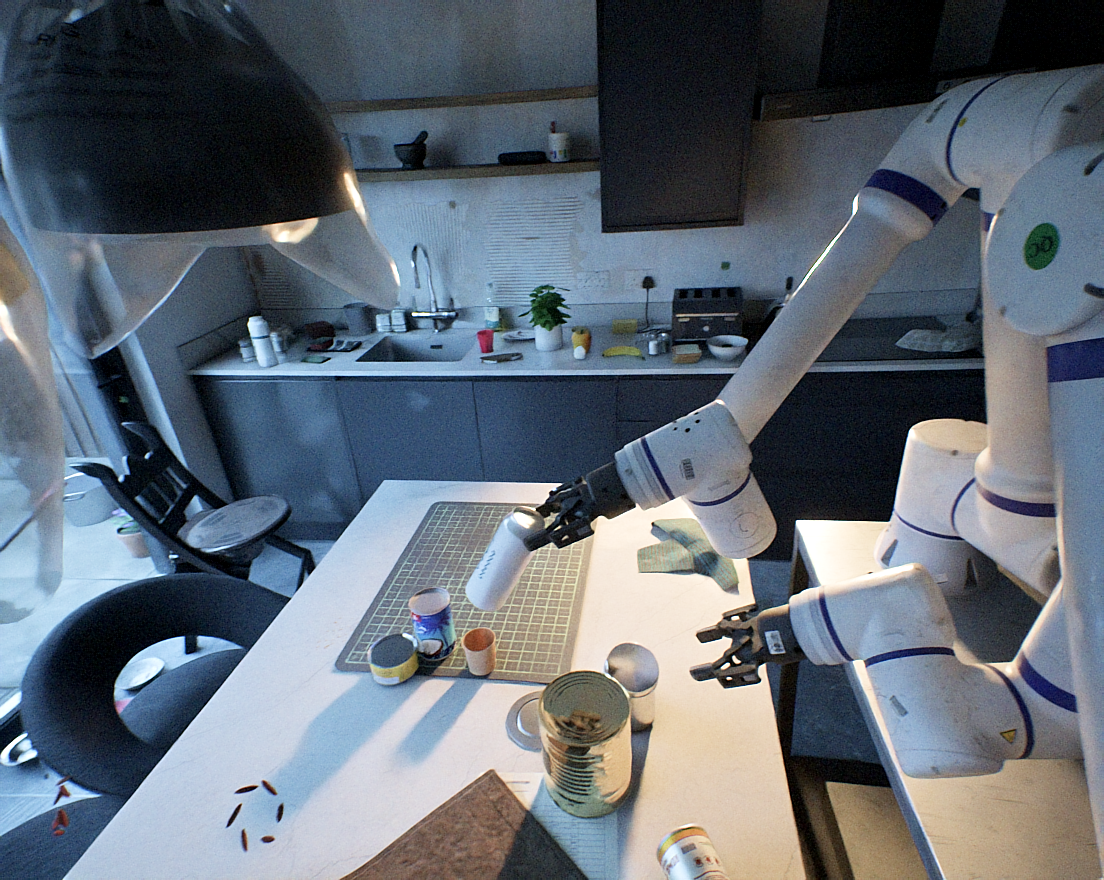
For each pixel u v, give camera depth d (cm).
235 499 322.4
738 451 89.0
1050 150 76.8
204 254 306.3
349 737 112.8
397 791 103.4
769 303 299.8
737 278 299.0
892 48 234.8
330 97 292.4
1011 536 107.5
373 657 122.4
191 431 297.8
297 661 129.4
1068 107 75.7
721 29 231.3
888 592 85.1
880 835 156.0
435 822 98.1
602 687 99.8
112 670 155.6
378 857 94.6
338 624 137.9
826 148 272.4
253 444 306.6
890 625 83.7
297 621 139.7
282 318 340.0
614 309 311.4
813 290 99.5
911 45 233.9
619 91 243.2
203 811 103.9
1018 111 80.3
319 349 304.8
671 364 262.3
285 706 119.9
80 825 112.4
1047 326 48.0
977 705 78.5
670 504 170.3
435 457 295.0
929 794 94.9
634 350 272.5
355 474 305.5
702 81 238.3
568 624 132.5
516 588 143.6
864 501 272.9
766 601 273.1
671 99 241.9
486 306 312.4
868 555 141.3
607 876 90.5
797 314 100.3
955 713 78.0
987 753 76.5
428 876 91.8
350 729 114.2
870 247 96.2
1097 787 50.9
